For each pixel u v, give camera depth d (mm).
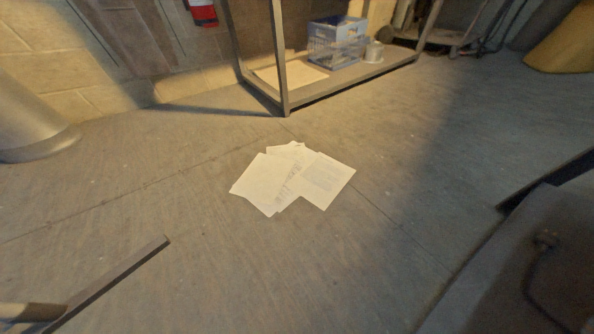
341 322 513
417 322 511
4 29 969
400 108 1240
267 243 661
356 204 754
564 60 1365
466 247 633
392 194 780
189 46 1323
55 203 829
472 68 1593
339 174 866
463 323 395
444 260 608
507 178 818
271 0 809
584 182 796
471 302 416
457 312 406
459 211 720
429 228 678
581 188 778
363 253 626
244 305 546
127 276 618
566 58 1358
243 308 542
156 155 1013
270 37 1583
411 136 1036
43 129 991
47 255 683
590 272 457
